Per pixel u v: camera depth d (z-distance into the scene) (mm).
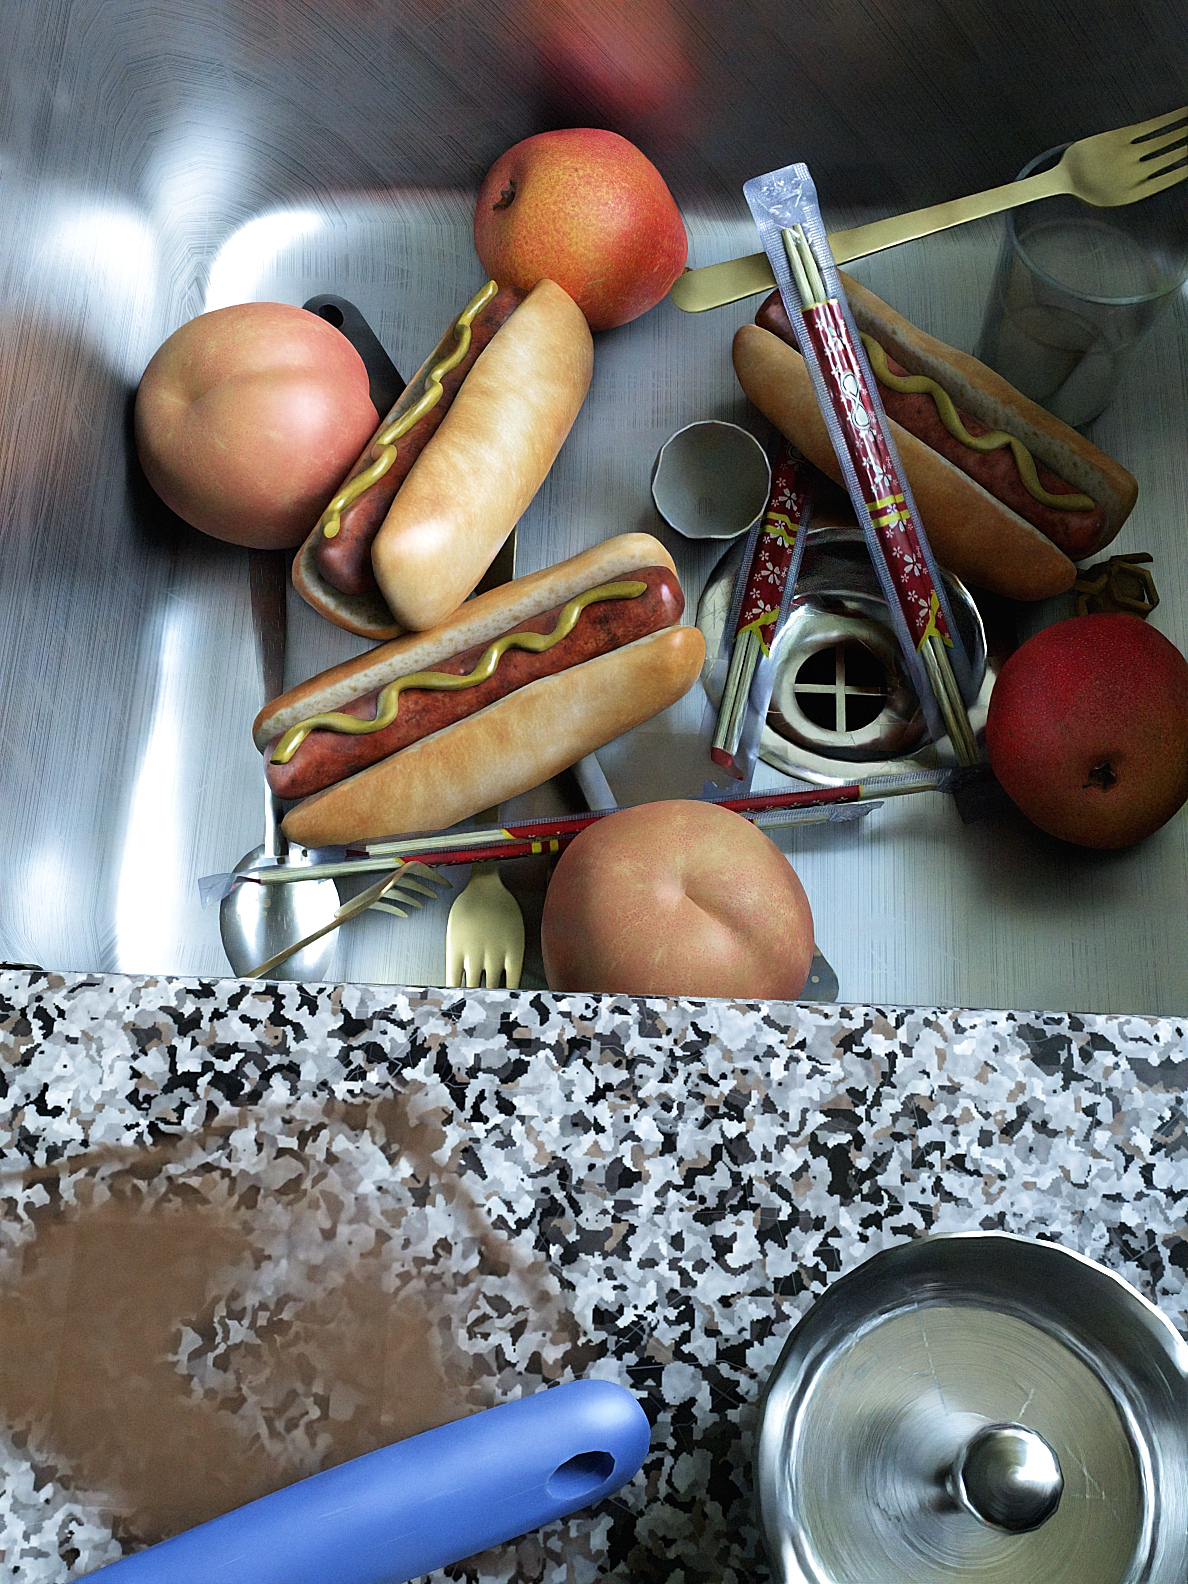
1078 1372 336
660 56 653
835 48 647
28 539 538
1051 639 594
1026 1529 293
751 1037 368
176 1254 350
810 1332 317
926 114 673
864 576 699
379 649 600
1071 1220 356
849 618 709
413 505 573
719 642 660
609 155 652
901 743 690
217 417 601
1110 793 581
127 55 610
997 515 627
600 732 587
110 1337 345
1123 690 575
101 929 602
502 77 665
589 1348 346
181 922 616
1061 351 704
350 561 575
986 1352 337
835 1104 363
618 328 706
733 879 537
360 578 578
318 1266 351
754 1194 357
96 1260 350
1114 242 659
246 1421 339
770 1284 351
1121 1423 333
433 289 711
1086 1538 326
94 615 601
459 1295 349
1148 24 632
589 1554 333
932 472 633
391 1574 314
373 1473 313
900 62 652
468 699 587
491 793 589
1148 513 679
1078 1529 327
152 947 611
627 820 552
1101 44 641
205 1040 366
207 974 610
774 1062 366
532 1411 322
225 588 662
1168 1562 317
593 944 536
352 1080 364
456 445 590
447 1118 361
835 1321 326
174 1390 341
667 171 703
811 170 700
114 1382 342
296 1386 342
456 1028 368
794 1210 356
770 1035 368
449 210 716
